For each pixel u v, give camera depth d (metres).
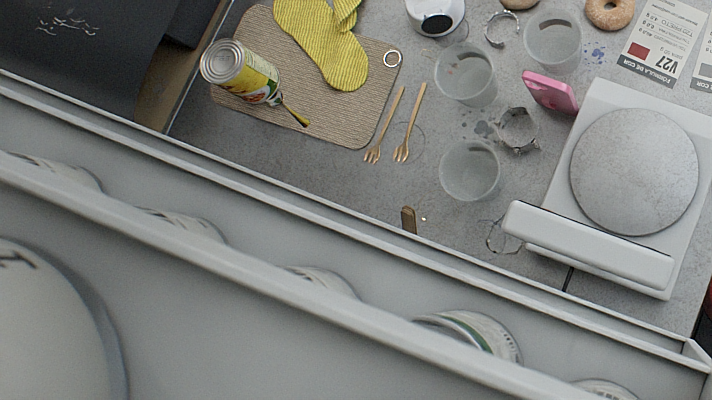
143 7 1.074
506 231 0.782
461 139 1.148
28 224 0.203
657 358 0.475
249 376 0.194
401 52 1.178
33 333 0.168
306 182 1.132
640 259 0.775
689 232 1.070
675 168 1.079
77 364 0.177
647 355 0.475
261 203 0.494
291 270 0.421
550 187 1.083
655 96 1.165
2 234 0.202
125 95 1.057
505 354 0.427
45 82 1.072
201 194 0.495
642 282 0.772
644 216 1.063
